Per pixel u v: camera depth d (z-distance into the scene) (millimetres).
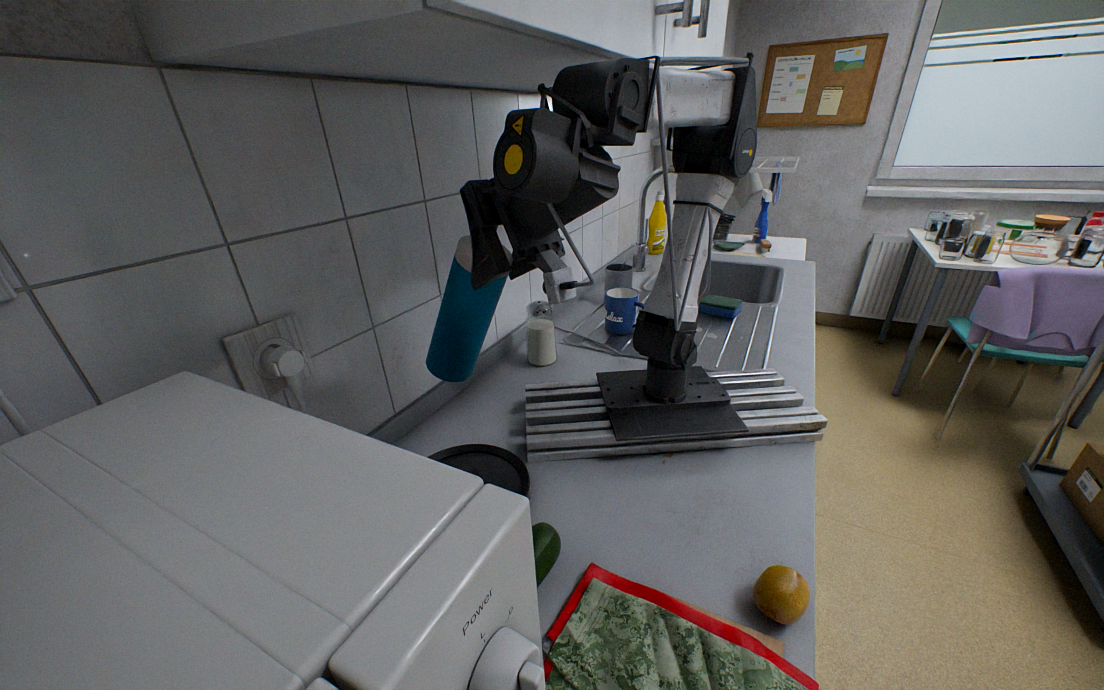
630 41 483
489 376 906
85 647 178
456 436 733
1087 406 2039
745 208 3134
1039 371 2561
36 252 343
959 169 2623
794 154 2869
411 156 650
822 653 1264
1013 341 1810
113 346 393
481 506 239
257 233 482
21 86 321
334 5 281
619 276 1172
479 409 801
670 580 489
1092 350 1744
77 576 207
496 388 863
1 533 232
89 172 360
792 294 1258
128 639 180
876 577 1464
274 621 184
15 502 252
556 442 654
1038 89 2366
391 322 676
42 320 352
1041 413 2211
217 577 204
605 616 442
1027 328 1709
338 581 200
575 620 440
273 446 289
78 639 181
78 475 271
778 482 614
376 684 164
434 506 238
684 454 672
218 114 430
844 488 1817
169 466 275
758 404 724
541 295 1091
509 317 977
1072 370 2557
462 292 562
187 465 275
